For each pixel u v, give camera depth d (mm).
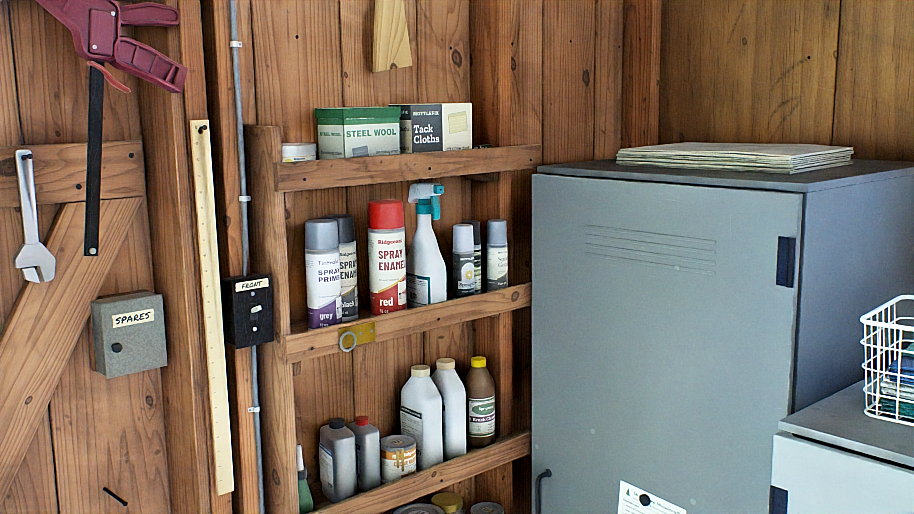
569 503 1891
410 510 1904
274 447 1599
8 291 1398
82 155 1425
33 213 1362
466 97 1935
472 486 2097
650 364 1688
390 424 1906
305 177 1508
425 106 1689
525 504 2231
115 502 1555
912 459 1223
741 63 2071
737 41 2072
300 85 1659
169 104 1415
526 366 2171
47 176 1394
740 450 1569
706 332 1589
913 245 1748
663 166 1776
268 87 1616
